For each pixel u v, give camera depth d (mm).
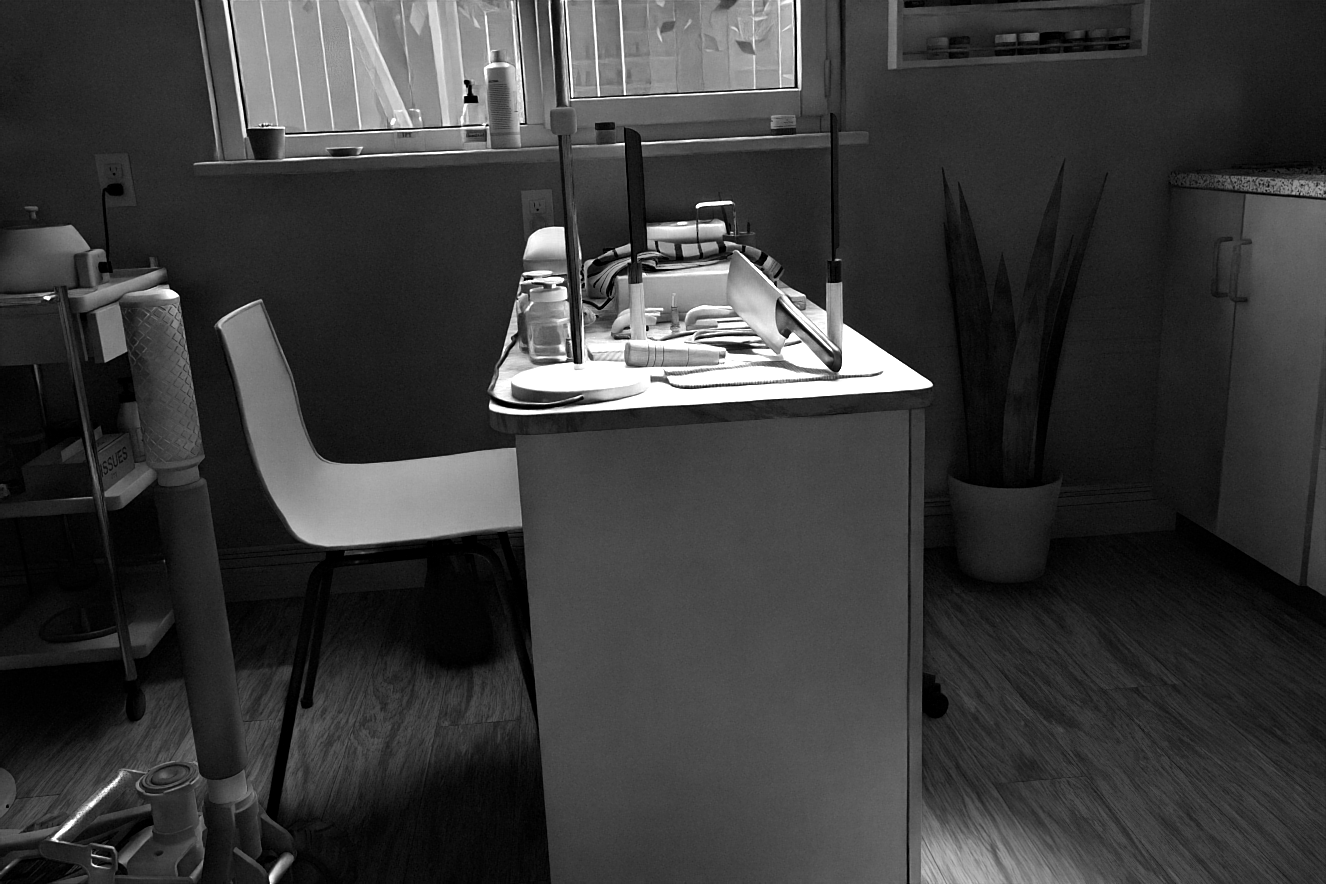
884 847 1501
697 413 1313
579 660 1398
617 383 1352
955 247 2509
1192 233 2658
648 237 2396
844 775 1470
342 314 2660
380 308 2664
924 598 2629
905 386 1341
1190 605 2531
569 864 1467
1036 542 2659
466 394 2732
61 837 1460
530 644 2490
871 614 1417
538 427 1301
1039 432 2702
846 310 2763
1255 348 2445
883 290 2758
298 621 2671
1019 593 2632
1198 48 2682
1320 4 2682
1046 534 2673
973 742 2023
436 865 1756
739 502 1365
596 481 1343
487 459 2183
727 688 1425
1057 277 2628
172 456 1350
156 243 2586
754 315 1561
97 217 2561
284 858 1533
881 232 2723
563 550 1361
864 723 1454
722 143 2544
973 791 1879
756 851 1486
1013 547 2650
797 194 2683
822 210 2698
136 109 2513
